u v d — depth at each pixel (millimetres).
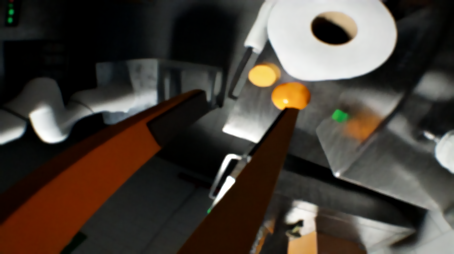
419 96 132
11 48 798
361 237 370
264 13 331
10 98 1096
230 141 1514
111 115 717
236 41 1066
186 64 722
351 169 193
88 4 976
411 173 177
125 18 1053
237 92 1273
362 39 123
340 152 219
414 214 390
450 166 110
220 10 949
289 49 144
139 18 1045
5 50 748
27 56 1035
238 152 1557
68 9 808
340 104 312
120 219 994
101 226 877
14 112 224
